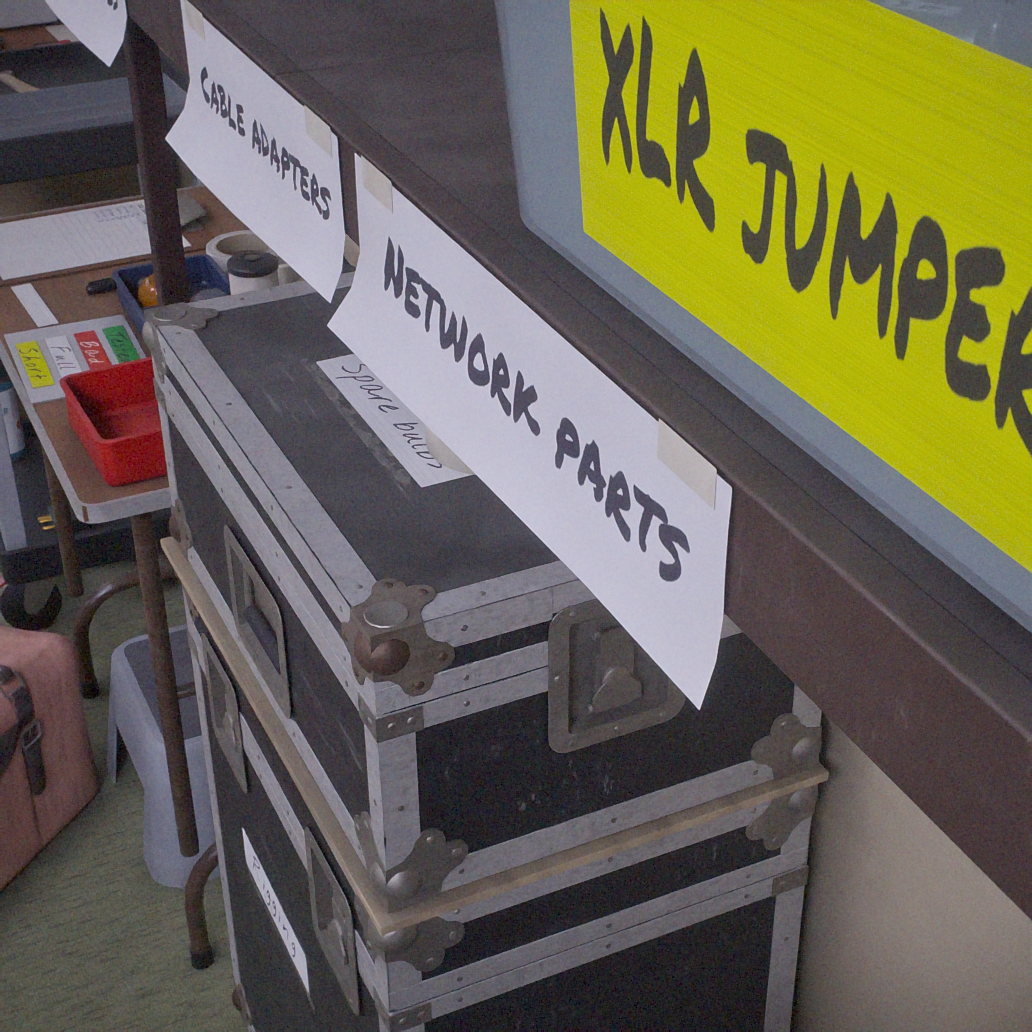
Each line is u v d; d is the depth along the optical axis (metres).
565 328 0.673
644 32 0.577
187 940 2.378
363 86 0.932
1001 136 0.423
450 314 0.780
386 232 0.835
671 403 0.619
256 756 1.607
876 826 1.416
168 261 1.639
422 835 1.266
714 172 0.562
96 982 2.315
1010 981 1.290
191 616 1.747
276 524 1.328
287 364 1.508
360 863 1.335
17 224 2.478
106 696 2.846
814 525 0.548
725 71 0.536
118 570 3.167
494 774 1.272
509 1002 1.405
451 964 1.353
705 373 0.640
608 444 0.656
